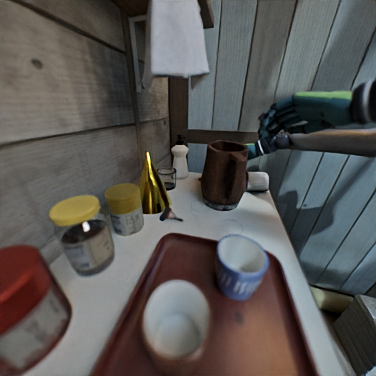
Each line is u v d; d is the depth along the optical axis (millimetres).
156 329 190
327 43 524
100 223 291
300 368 173
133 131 505
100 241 254
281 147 533
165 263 291
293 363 178
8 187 229
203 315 176
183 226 389
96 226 283
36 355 173
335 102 237
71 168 319
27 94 236
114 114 415
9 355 154
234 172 355
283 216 836
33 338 166
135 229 359
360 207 711
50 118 270
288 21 526
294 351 186
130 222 344
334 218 765
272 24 540
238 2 541
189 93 706
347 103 228
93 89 344
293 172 727
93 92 345
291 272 281
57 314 190
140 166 575
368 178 655
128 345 191
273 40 556
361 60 522
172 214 395
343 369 178
